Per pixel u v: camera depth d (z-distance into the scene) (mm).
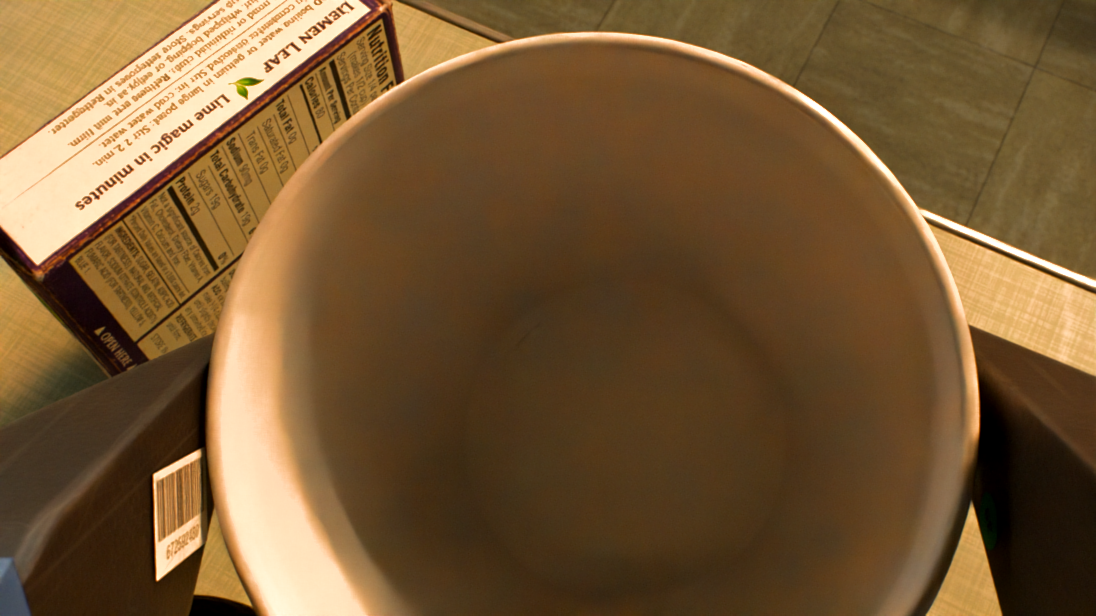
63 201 233
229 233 262
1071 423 117
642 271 218
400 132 144
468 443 223
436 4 1470
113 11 341
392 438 194
